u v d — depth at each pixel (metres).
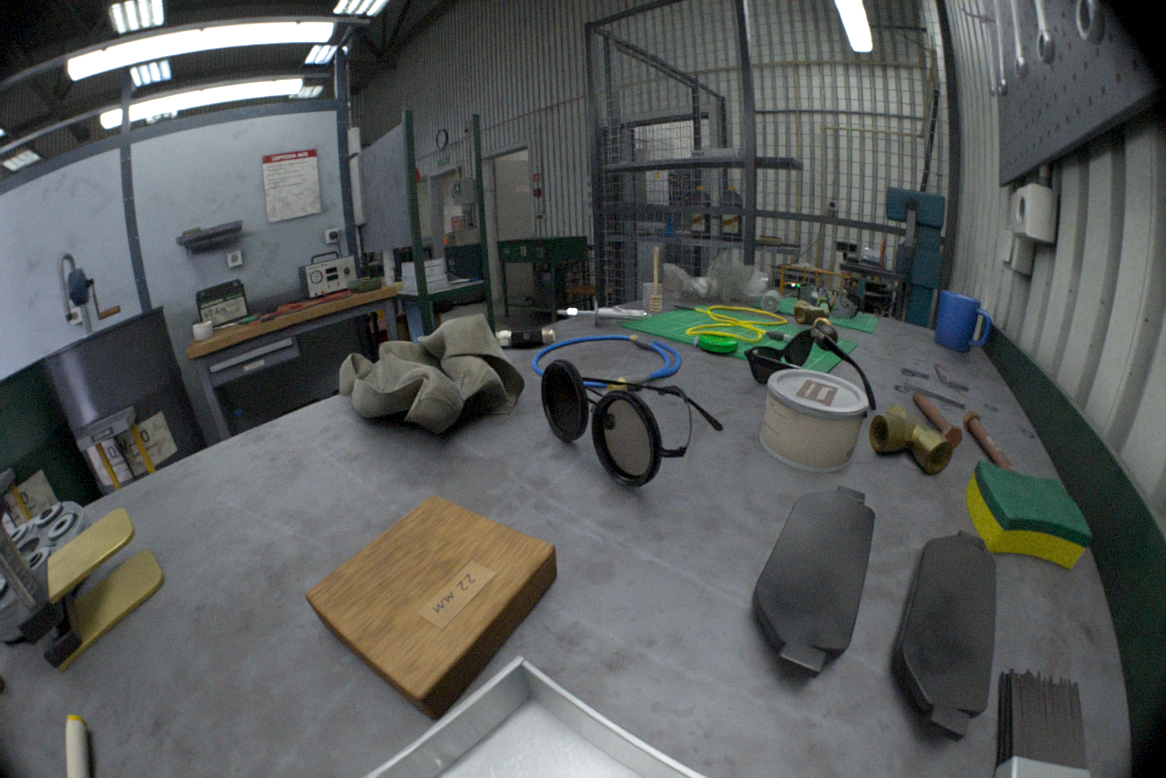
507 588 0.154
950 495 0.202
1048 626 0.094
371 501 0.241
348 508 0.234
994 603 0.107
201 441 1.302
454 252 5.241
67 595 0.105
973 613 0.108
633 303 0.747
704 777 0.077
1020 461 0.217
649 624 0.158
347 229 1.893
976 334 0.626
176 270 1.270
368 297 1.585
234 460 0.286
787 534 0.176
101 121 0.775
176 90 1.033
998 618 0.113
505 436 0.313
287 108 1.383
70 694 0.066
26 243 0.578
